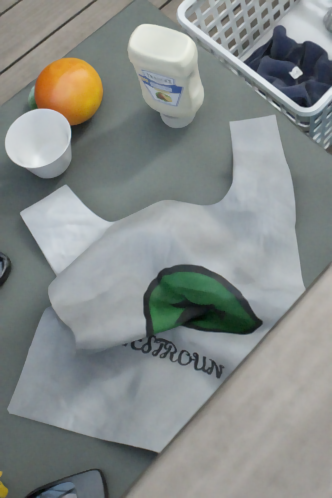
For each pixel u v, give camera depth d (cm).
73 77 88.6
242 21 170.4
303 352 30.4
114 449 75.4
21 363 79.4
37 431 76.1
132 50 82.1
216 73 97.6
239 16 156.3
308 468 28.3
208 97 95.8
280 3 166.5
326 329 30.8
